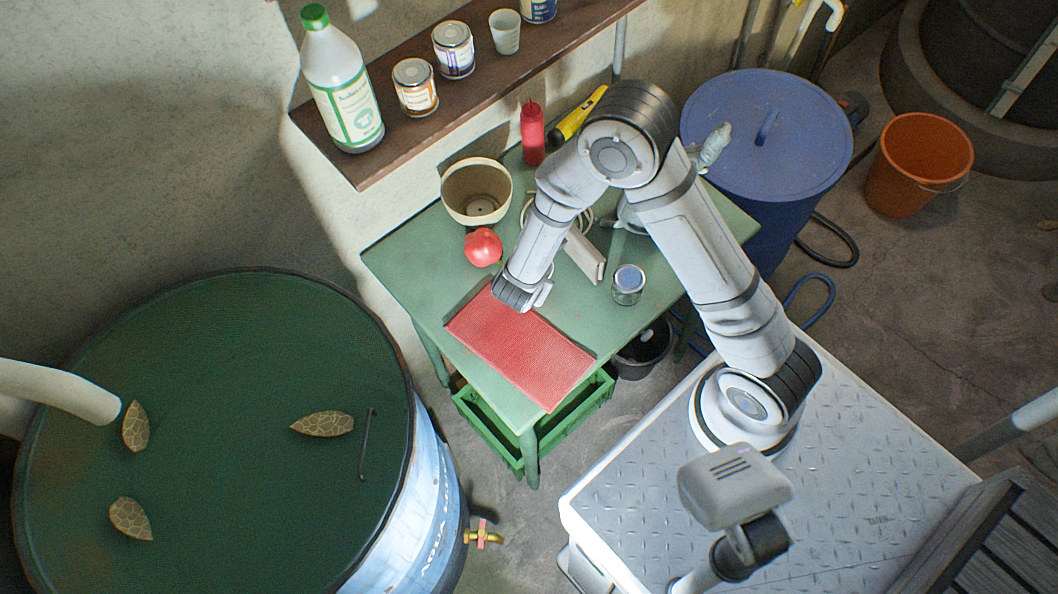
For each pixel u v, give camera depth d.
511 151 1.772
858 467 1.263
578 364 1.500
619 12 1.324
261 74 1.145
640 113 0.858
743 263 0.990
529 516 2.166
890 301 2.465
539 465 2.236
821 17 2.608
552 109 1.799
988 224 2.596
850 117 2.561
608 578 1.343
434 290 1.598
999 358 2.359
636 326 1.545
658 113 0.872
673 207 0.920
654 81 2.067
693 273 0.988
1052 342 2.380
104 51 0.954
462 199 1.685
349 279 1.699
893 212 2.582
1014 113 2.515
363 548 1.017
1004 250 2.545
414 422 1.097
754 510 0.682
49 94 0.943
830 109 1.982
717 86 2.031
